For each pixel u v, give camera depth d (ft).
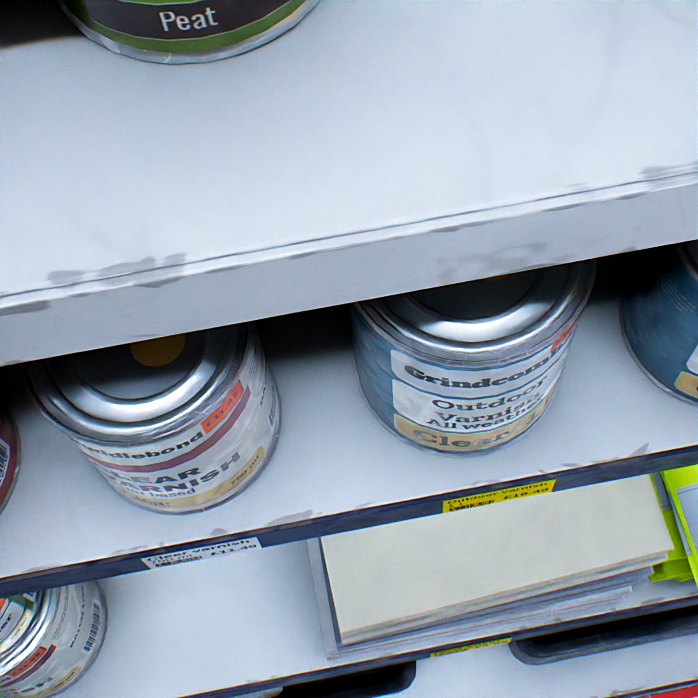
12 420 1.861
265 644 2.488
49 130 0.846
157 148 0.834
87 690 2.459
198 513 1.783
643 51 0.856
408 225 0.794
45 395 1.490
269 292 0.834
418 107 0.841
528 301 1.488
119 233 0.800
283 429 1.844
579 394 1.850
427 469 1.801
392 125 0.834
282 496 1.790
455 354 1.446
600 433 1.816
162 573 2.573
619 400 1.842
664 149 0.813
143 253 0.791
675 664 3.185
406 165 0.817
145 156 0.831
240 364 1.487
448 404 1.582
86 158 0.832
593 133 0.823
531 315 1.480
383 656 2.466
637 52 0.856
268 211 0.803
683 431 1.812
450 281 0.876
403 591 2.117
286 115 0.843
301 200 0.806
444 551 2.140
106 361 1.522
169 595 2.549
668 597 2.497
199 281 0.797
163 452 1.494
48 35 0.891
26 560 1.760
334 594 2.120
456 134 0.828
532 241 0.839
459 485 1.786
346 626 2.098
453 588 2.116
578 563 2.129
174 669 2.471
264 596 2.538
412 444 1.811
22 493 1.812
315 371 1.891
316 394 1.871
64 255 0.793
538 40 0.866
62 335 0.836
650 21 0.870
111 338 0.856
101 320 0.825
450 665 3.212
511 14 0.880
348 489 1.791
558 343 1.496
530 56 0.859
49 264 0.790
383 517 1.817
